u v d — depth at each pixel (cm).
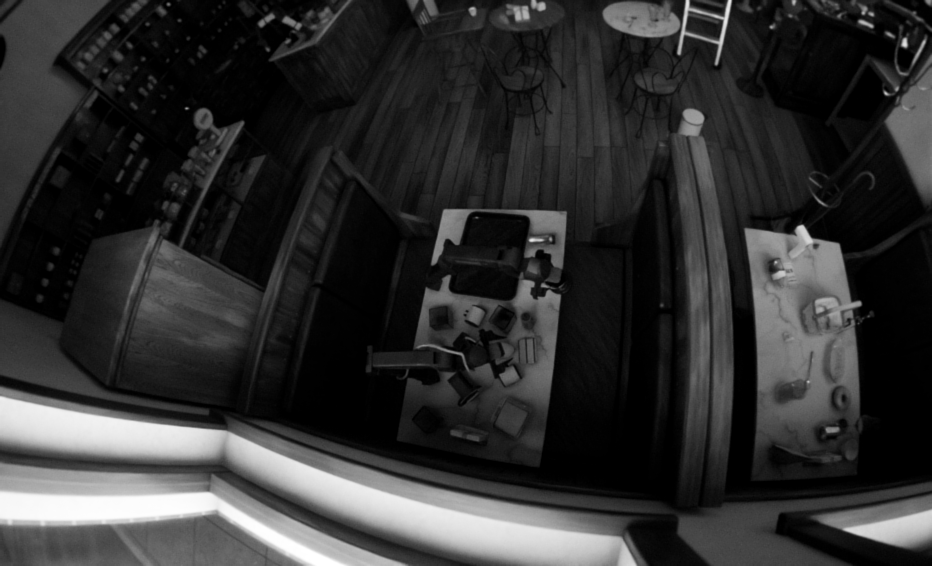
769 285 121.9
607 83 271.3
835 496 66.9
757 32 260.1
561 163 252.7
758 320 119.3
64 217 197.3
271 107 398.7
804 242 109.5
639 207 138.7
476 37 337.7
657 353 99.4
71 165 190.6
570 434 150.4
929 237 75.1
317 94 323.4
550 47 304.6
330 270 141.0
